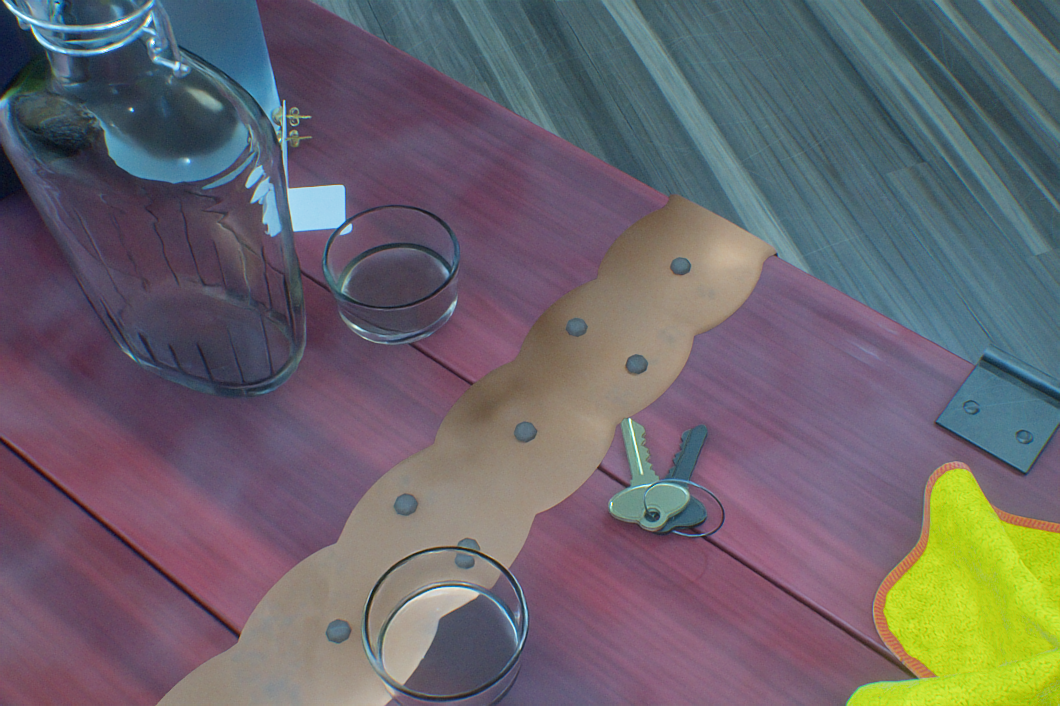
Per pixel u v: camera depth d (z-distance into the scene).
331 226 0.577
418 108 0.621
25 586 0.479
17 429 0.519
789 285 0.554
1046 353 1.170
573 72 1.393
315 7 0.664
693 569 0.478
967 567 0.458
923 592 0.469
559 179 0.592
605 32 1.429
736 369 0.530
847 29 1.425
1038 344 1.176
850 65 1.392
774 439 0.510
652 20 1.440
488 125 0.613
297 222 0.579
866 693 0.421
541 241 0.571
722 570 0.478
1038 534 0.482
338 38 0.650
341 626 0.463
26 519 0.495
